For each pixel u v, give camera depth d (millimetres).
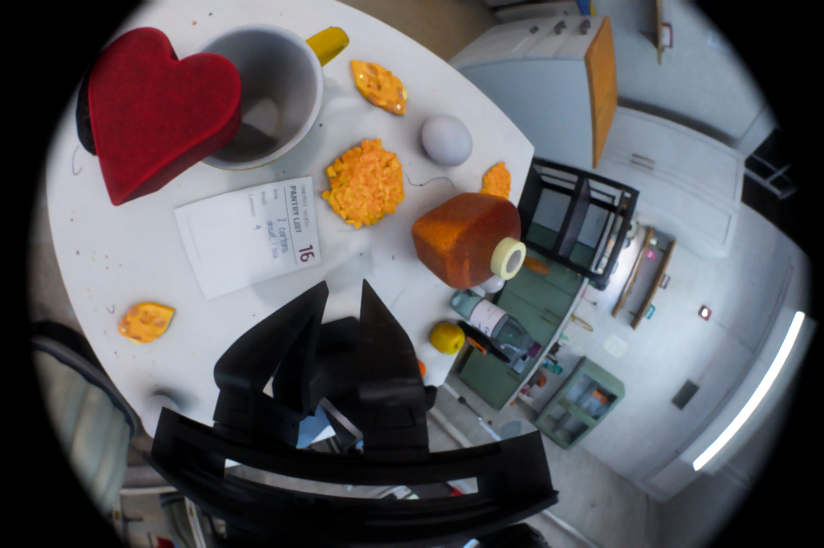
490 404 2599
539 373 2433
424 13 581
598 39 331
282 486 1031
